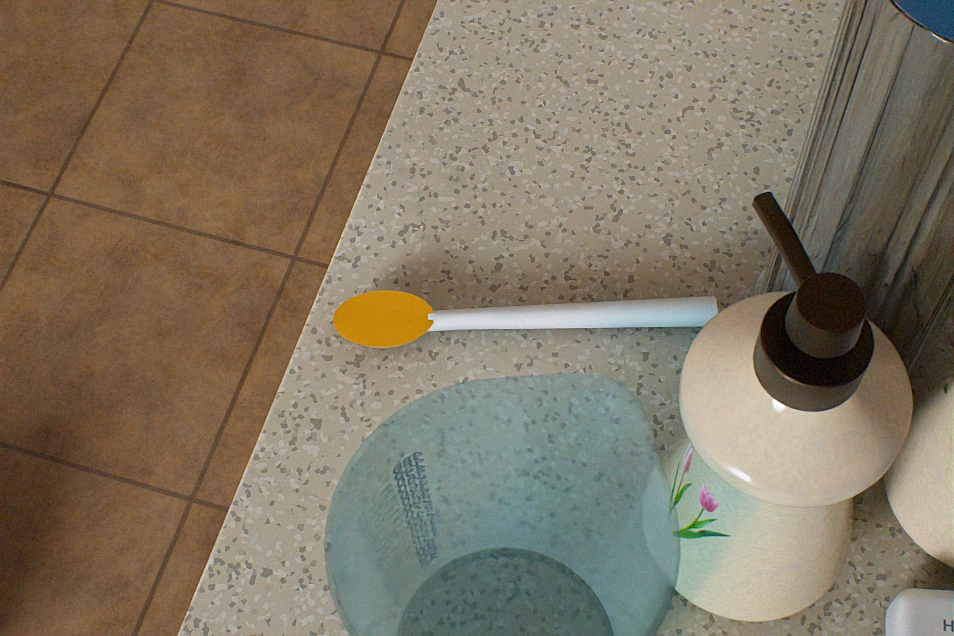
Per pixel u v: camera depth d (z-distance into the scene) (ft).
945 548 1.680
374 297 1.899
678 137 2.045
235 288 5.411
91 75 5.895
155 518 4.990
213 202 5.593
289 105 5.801
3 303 5.404
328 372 1.885
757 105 2.068
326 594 1.745
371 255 1.966
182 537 4.956
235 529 1.786
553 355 1.888
